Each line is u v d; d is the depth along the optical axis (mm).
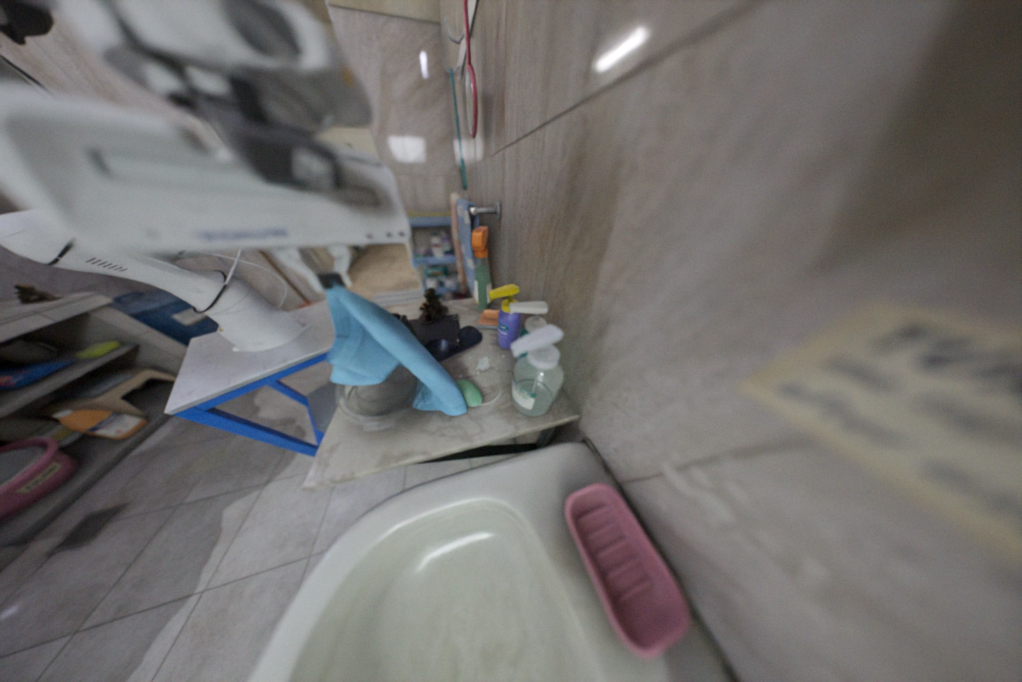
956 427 64
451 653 219
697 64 108
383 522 216
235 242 136
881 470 78
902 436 73
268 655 154
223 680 505
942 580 71
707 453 140
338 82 116
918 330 67
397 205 207
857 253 75
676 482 167
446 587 254
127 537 711
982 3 53
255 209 138
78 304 851
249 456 926
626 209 166
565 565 191
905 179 65
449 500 232
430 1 849
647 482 199
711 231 115
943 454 67
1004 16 51
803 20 77
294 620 167
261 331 533
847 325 79
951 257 61
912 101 63
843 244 78
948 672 73
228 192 127
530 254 378
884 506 80
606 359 224
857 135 71
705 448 140
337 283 195
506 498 233
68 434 931
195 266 1289
